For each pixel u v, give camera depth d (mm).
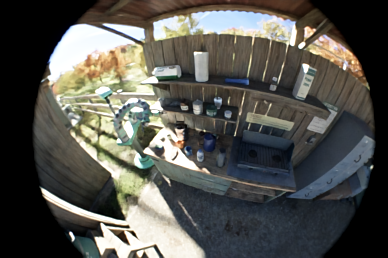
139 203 1494
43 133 509
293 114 958
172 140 1394
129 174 1874
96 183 1440
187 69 1011
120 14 484
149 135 2687
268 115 1078
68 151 929
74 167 1026
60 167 779
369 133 346
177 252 999
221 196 1622
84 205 1110
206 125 1481
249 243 1055
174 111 1094
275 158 1025
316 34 295
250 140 1190
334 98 629
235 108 1116
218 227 1273
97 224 652
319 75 594
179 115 1508
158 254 946
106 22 402
